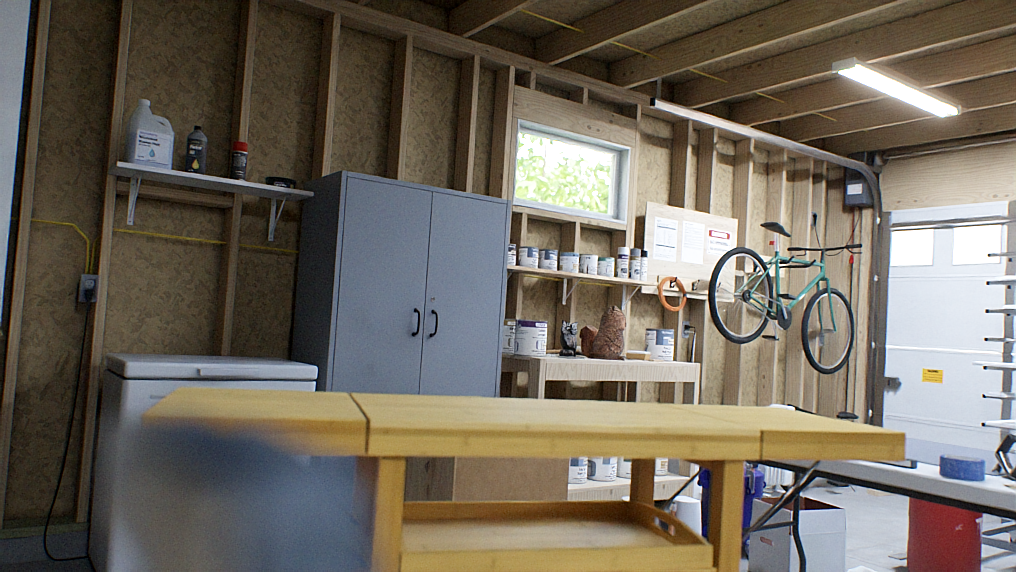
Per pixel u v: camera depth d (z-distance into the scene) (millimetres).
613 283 4973
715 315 4984
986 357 5341
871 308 6000
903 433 1482
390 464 1216
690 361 5137
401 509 1219
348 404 1379
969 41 4292
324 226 3423
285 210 3773
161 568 141
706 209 5414
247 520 123
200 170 3293
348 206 3324
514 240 4481
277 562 121
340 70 3941
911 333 5778
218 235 3589
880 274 6058
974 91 4892
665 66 4601
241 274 3650
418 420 1220
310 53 3849
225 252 3542
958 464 1924
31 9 3161
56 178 3211
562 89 4774
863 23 4141
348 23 3912
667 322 5275
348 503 129
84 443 3145
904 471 1994
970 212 5504
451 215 3624
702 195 5454
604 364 4038
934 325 5645
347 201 3321
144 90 3407
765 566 3409
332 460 159
